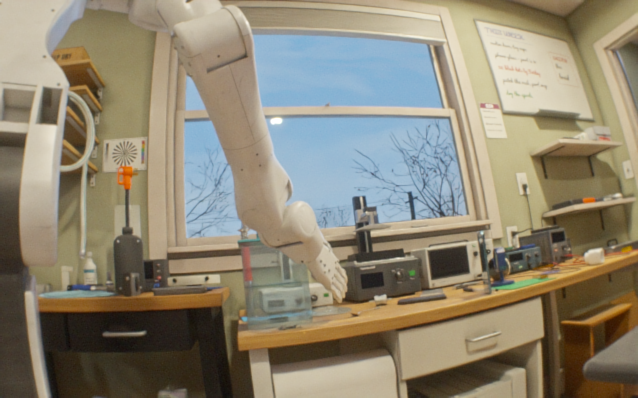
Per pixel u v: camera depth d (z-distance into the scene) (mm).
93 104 1309
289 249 712
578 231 1784
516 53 1958
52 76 417
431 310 805
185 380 1240
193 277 945
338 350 1388
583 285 1718
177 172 1448
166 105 1447
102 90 1409
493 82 1863
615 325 1571
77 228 1272
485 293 915
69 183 1300
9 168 333
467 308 824
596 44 1983
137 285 868
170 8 464
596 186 1896
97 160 1346
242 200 616
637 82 2318
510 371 889
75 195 1296
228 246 1342
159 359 1238
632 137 1816
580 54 2157
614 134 1972
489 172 1700
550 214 1682
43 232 351
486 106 1806
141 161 1383
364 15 1721
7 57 376
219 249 1334
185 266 1324
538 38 2053
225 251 1384
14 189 329
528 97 1894
